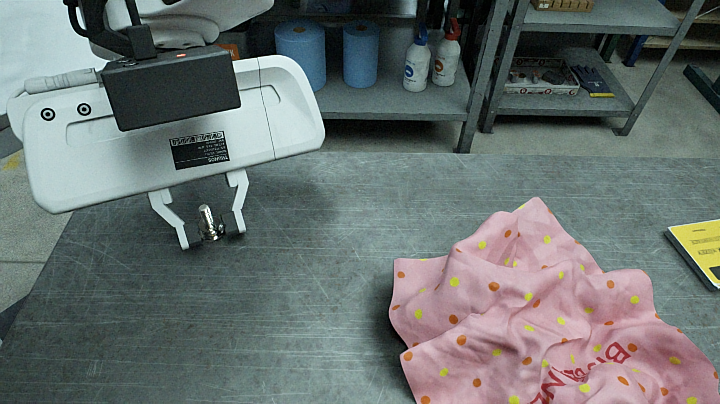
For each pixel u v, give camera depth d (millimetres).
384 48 1832
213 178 389
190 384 270
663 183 397
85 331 291
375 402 266
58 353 281
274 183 387
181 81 238
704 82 2005
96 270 323
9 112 285
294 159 408
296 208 368
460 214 367
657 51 2282
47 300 306
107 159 294
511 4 1544
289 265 330
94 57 505
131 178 299
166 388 268
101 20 258
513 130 1807
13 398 261
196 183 385
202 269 326
